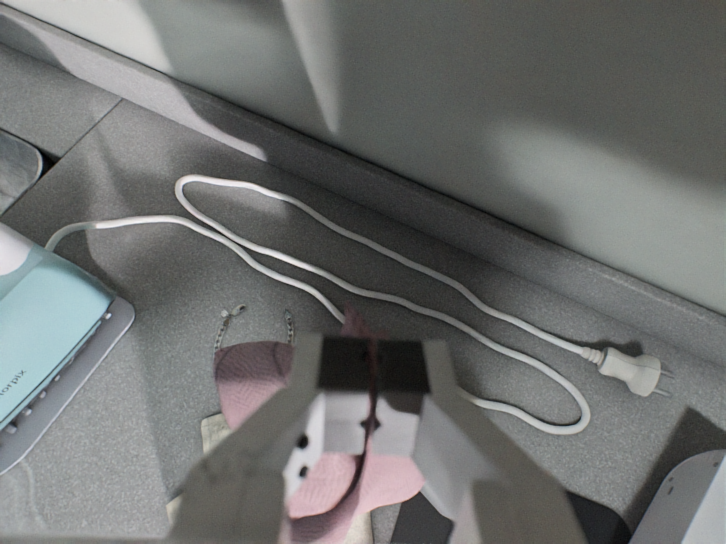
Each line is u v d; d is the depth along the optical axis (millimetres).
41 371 358
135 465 355
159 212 456
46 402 370
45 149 484
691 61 229
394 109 353
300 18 322
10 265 329
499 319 424
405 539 341
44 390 368
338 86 361
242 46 374
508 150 334
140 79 467
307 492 142
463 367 402
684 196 297
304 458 78
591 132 289
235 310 412
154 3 380
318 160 438
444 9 267
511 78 284
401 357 85
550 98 283
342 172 436
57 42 483
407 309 424
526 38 258
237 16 349
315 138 434
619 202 326
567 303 434
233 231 451
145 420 370
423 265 445
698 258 336
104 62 472
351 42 319
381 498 237
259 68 387
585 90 268
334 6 300
